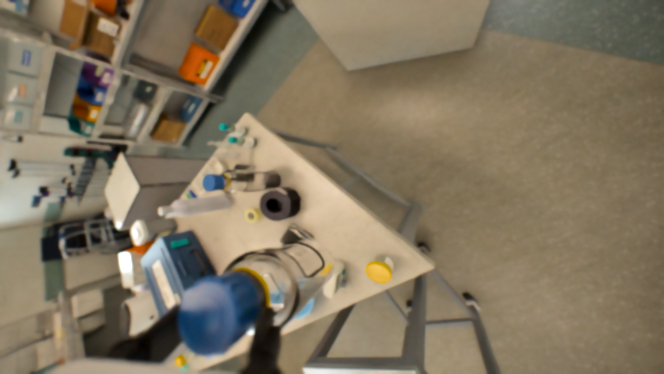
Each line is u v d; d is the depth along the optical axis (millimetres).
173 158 1466
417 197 1073
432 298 1009
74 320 1785
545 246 813
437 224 1017
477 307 849
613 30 753
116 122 2127
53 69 1551
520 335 836
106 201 2981
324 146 1204
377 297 1153
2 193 2100
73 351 1631
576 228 772
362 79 1284
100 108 1626
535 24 868
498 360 867
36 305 2074
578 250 766
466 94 985
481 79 957
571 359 759
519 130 875
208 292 136
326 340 580
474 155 954
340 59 1201
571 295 769
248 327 131
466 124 978
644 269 686
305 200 551
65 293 1889
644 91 708
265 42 1810
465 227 956
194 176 1377
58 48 1223
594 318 736
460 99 997
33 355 1818
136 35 1308
